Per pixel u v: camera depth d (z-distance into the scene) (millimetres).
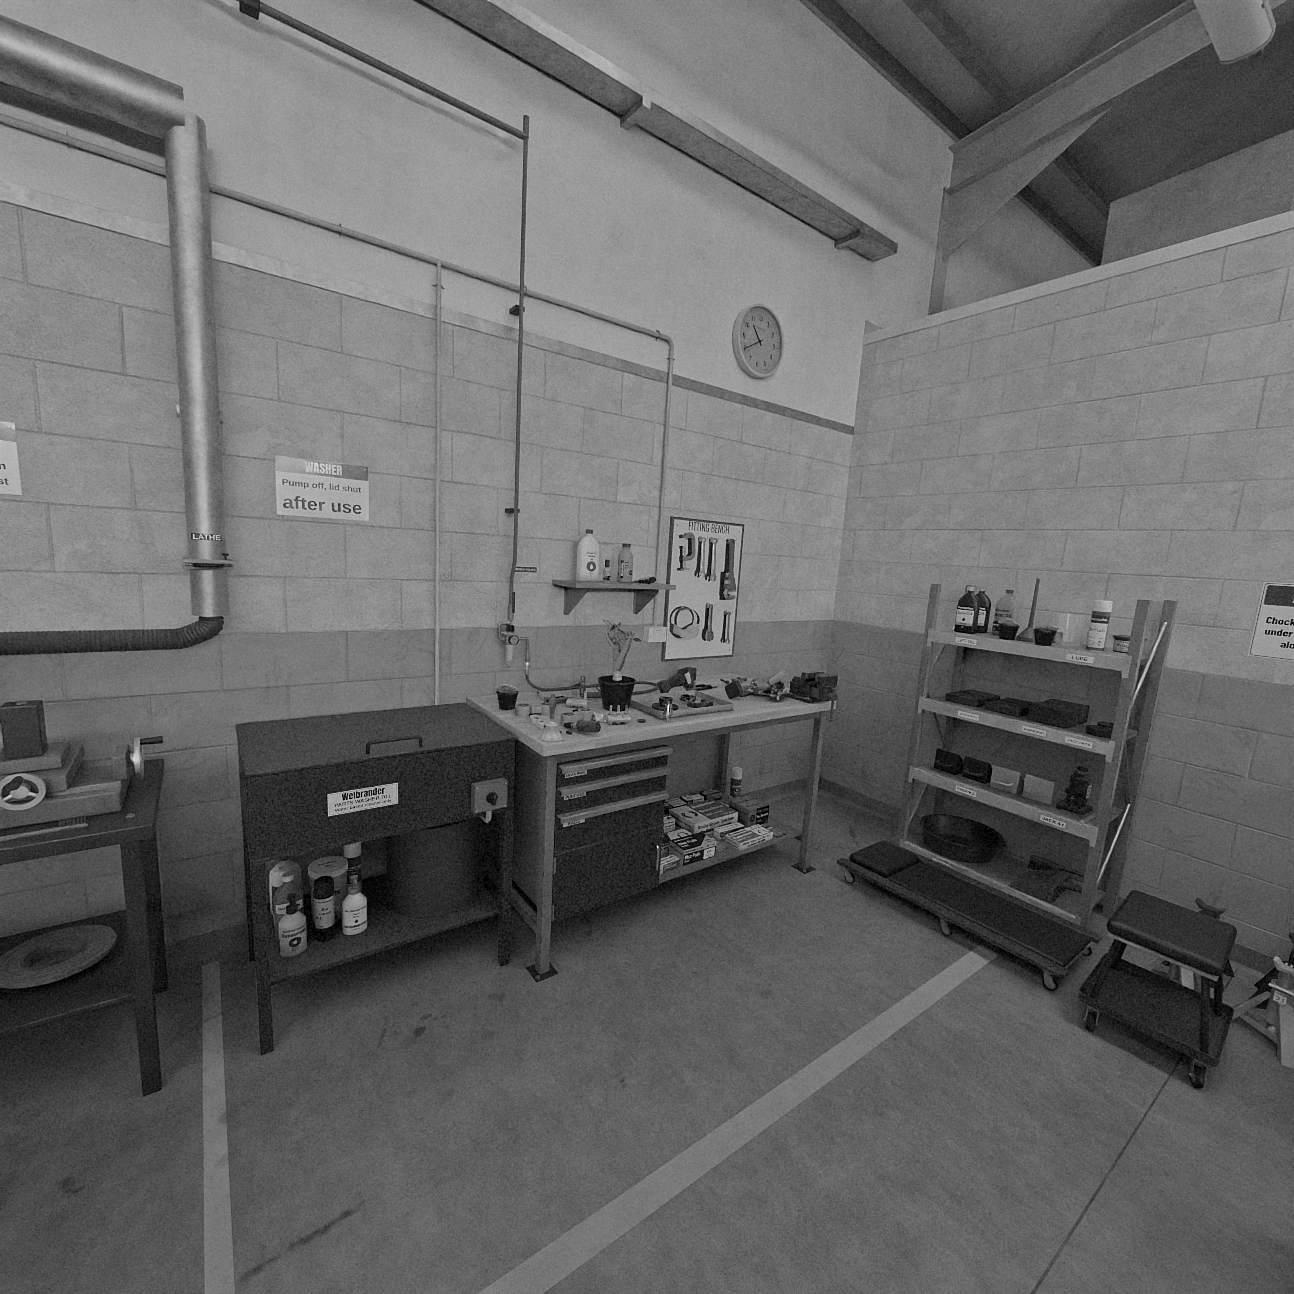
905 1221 1452
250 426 2022
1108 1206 1514
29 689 1809
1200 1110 1809
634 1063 1861
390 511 2323
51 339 1716
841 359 3688
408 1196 1441
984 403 3216
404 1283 1271
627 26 2556
